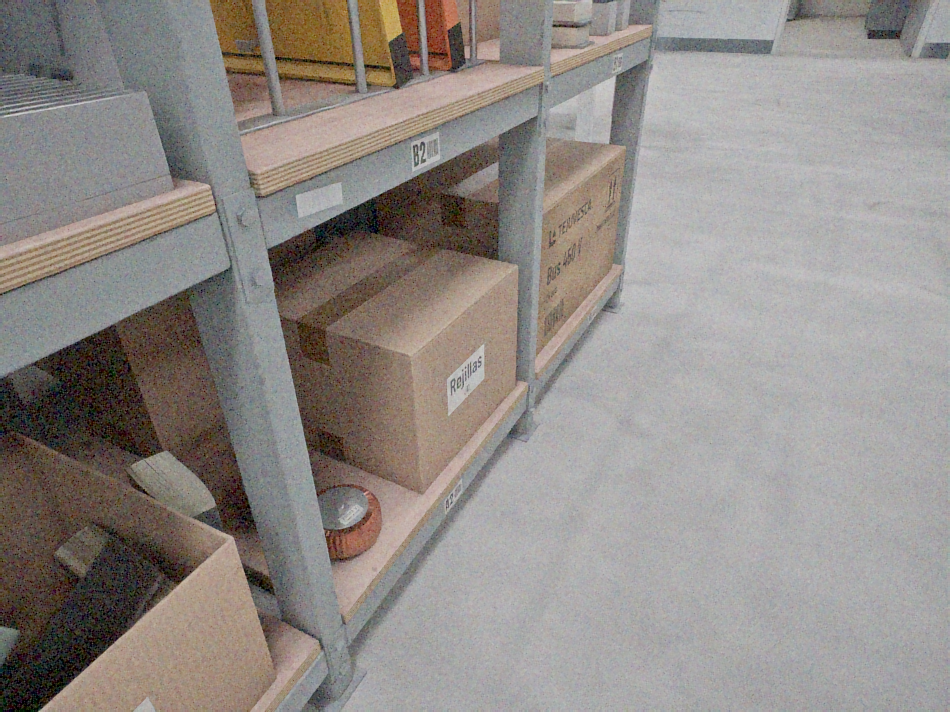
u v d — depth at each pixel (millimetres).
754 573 859
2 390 774
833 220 1958
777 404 1175
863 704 714
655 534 916
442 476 851
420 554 889
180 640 487
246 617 551
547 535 916
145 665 463
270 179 425
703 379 1246
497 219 996
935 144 2654
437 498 819
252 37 725
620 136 1288
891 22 5366
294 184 455
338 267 904
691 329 1411
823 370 1268
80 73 549
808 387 1220
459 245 1057
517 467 1037
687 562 874
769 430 1112
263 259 441
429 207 1050
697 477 1014
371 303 809
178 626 482
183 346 840
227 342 471
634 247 1807
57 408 1190
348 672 719
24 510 660
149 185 365
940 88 3624
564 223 1051
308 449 901
